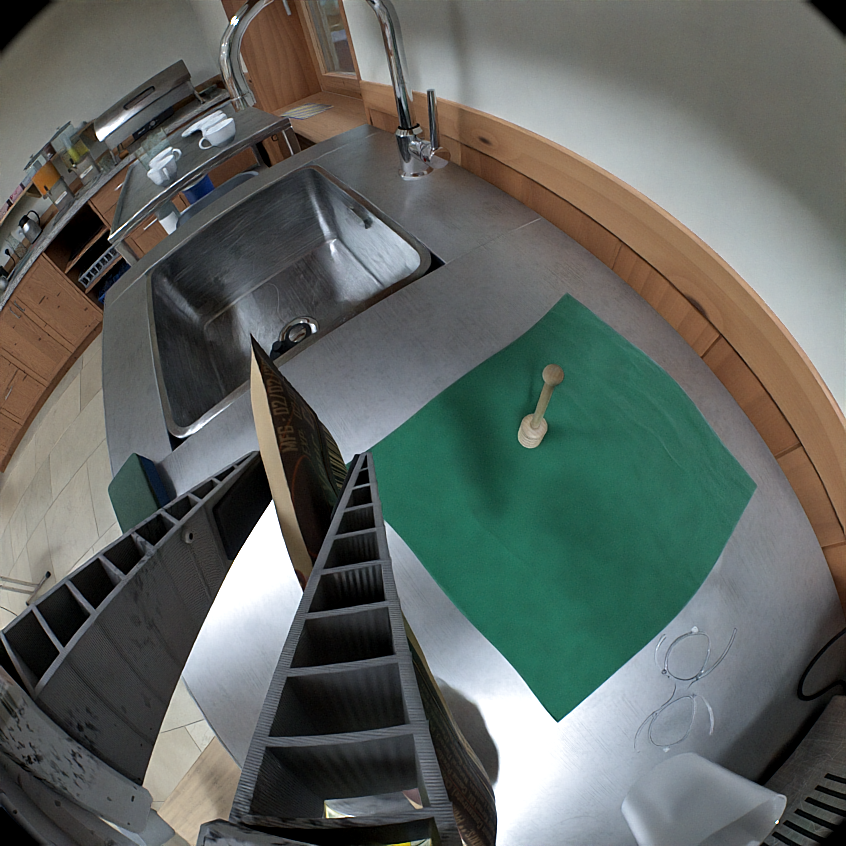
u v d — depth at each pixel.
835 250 0.113
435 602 0.262
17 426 1.487
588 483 0.281
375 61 0.407
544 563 0.263
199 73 1.181
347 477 0.089
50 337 1.409
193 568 0.061
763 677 0.182
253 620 0.266
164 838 0.463
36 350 1.360
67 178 1.069
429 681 0.089
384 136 0.523
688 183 0.215
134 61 0.732
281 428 0.094
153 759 0.809
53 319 1.359
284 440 0.093
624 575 0.251
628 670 0.221
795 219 0.136
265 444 0.093
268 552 0.288
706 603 0.229
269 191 0.511
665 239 0.279
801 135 0.078
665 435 0.286
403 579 0.271
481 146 0.407
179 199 1.518
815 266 0.142
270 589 0.276
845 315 0.132
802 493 0.252
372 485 0.082
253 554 0.288
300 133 0.952
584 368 0.317
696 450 0.278
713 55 0.088
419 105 0.429
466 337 0.341
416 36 0.300
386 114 0.527
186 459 0.328
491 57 0.264
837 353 0.156
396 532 0.283
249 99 0.234
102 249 1.613
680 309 0.326
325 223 0.637
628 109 0.205
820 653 0.157
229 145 0.604
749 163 0.143
